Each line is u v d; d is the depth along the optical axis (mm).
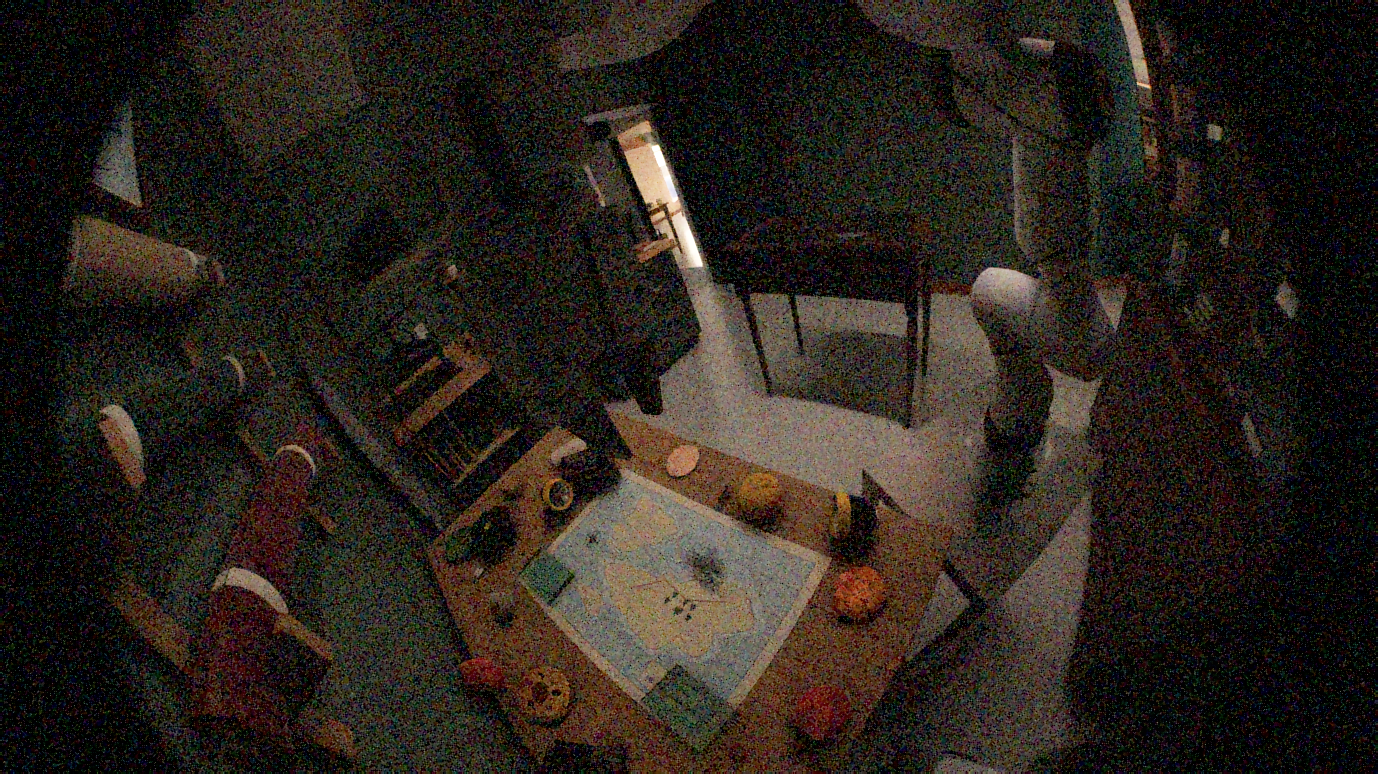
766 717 340
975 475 531
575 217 132
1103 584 503
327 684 173
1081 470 411
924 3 89
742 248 1571
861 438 1682
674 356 2855
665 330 2664
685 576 560
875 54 1460
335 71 725
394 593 492
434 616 561
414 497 1019
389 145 90
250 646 75
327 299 1477
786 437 1877
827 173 2417
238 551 129
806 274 1446
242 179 594
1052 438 497
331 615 276
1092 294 235
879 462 665
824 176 2457
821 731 259
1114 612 372
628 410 2580
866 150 2045
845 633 397
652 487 747
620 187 4424
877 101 1718
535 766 335
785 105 2231
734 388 2362
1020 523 427
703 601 513
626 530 678
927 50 1227
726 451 1953
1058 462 455
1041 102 130
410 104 77
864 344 2242
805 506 588
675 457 785
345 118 1164
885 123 1801
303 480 309
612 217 171
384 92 75
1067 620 597
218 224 358
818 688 318
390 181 92
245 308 469
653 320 213
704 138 2755
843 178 2343
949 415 672
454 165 95
